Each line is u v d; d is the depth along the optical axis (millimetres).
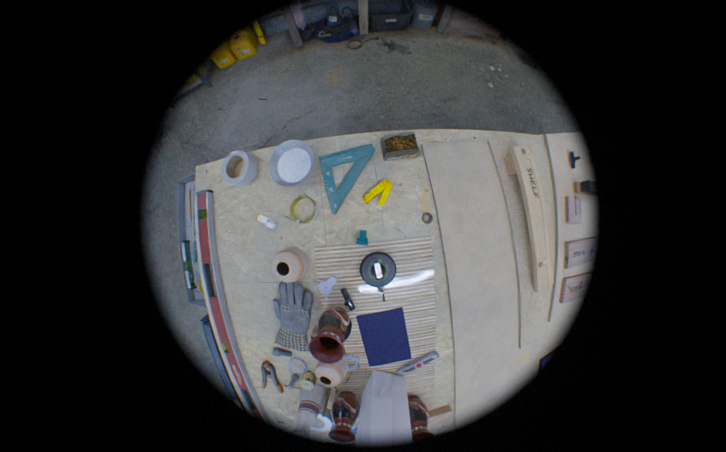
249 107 1569
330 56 1586
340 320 457
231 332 539
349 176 560
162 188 1544
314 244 565
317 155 574
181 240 646
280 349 551
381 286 534
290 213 554
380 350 550
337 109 1562
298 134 1554
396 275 559
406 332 552
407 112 1559
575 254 504
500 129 1556
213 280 530
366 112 1560
